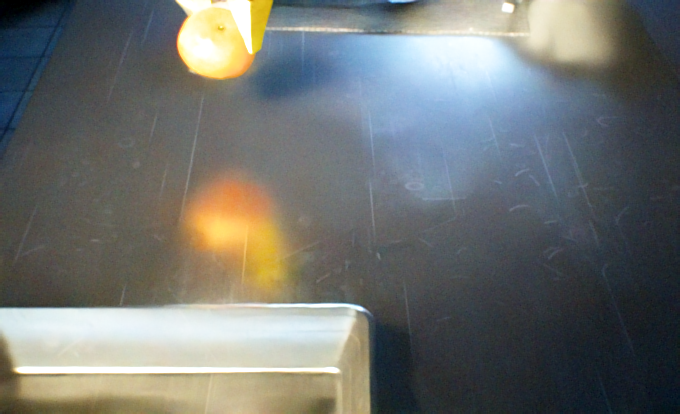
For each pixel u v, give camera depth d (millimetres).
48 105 912
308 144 855
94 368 629
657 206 779
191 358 627
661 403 608
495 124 882
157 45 1013
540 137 864
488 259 724
